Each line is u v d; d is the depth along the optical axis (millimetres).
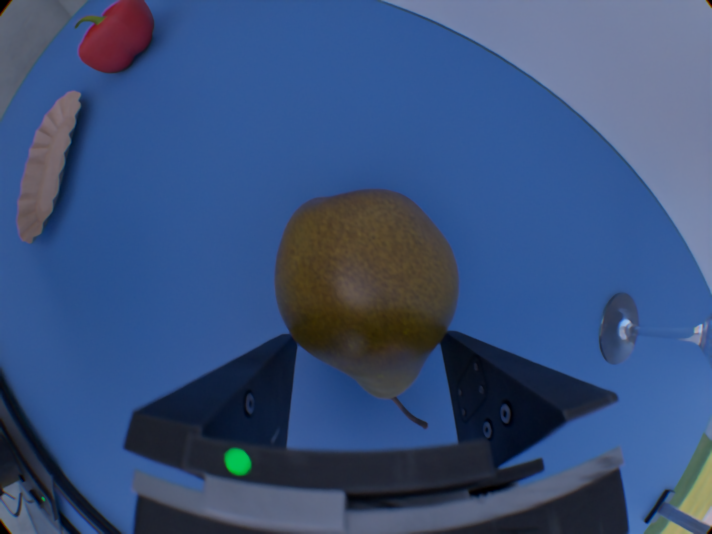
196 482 156
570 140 186
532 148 184
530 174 181
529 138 184
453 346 126
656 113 120
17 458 105
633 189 185
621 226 181
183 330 166
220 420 55
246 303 169
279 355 111
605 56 120
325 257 100
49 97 182
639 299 177
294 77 183
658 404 168
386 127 181
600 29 103
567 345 172
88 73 184
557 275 176
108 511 144
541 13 126
